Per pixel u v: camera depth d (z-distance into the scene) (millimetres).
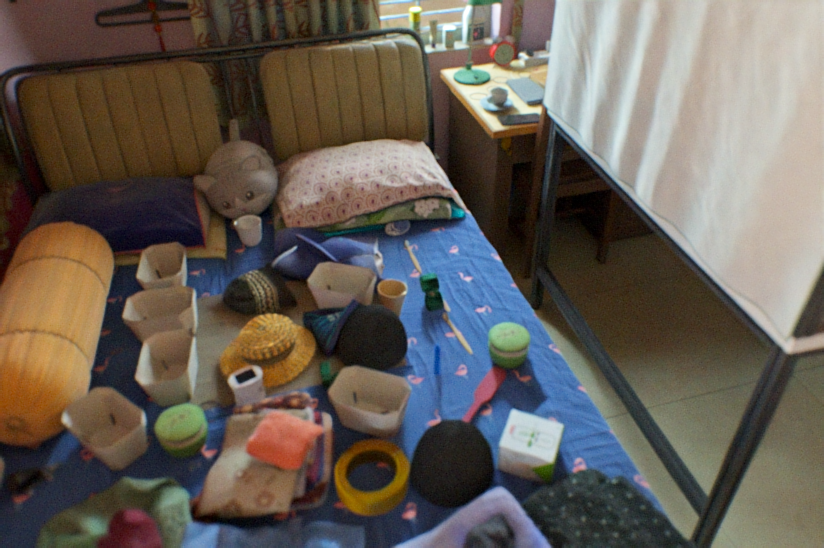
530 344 1833
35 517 1447
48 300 1688
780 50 1171
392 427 1557
